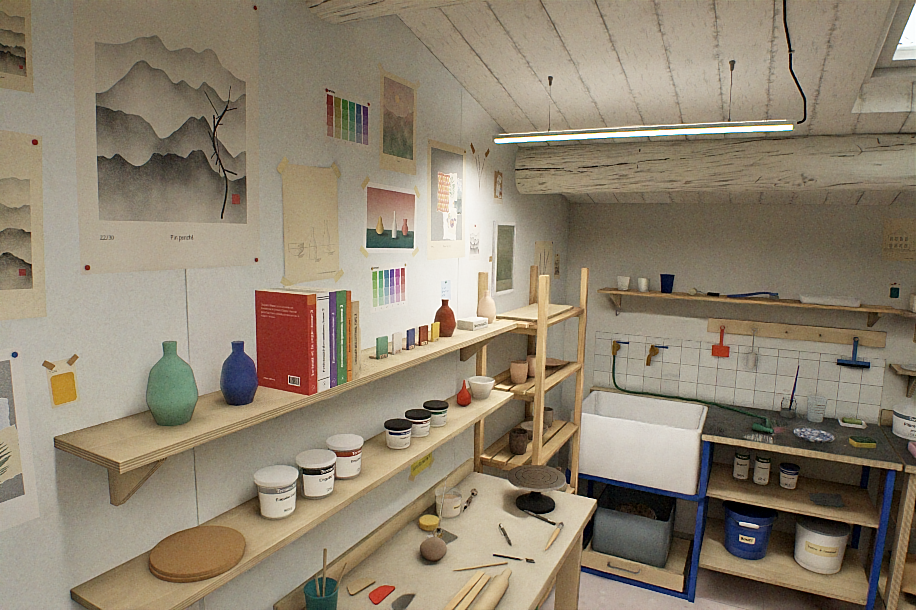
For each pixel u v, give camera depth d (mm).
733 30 1581
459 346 1858
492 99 2241
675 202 3192
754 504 2723
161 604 960
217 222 1225
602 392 3396
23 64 862
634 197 3209
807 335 2945
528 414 3032
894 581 2399
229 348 1282
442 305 1952
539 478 2140
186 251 1163
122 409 1063
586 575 3051
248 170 1289
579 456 3008
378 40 1678
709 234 3138
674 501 3199
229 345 1282
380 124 1719
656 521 2987
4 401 878
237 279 1288
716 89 1918
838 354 2899
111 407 1043
